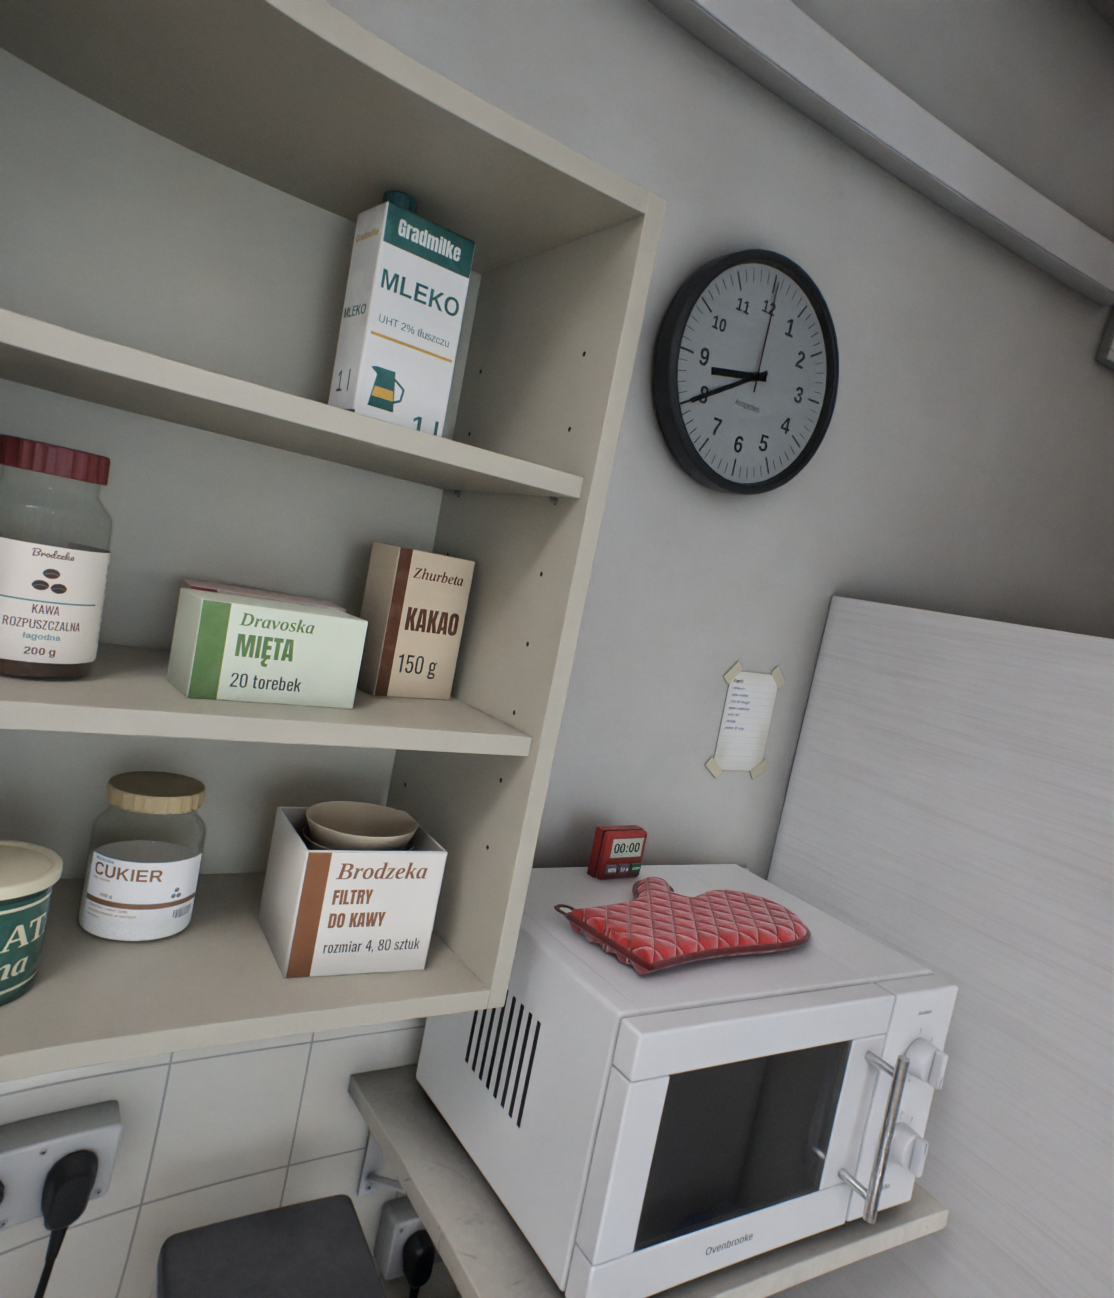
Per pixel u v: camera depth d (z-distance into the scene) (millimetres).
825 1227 950
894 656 1271
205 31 602
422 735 715
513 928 789
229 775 910
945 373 1409
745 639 1293
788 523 1292
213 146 767
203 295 812
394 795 996
